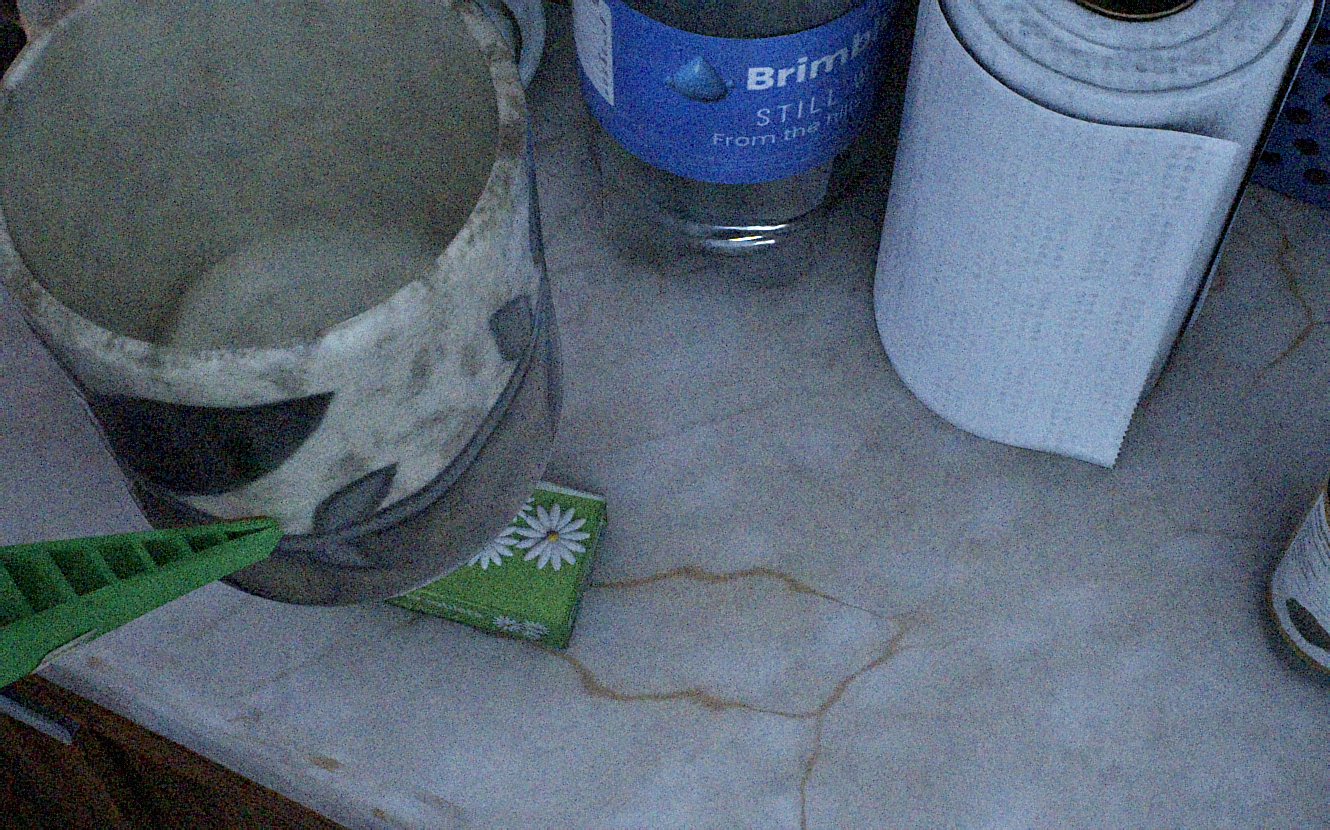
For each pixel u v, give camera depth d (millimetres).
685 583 637
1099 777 607
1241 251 699
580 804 602
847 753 610
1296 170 691
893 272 644
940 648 627
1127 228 557
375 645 627
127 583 344
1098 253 568
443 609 624
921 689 620
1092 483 655
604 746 611
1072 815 601
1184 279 601
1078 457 658
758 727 614
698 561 641
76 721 781
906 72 737
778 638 628
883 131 724
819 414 667
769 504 651
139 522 647
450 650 626
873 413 667
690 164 625
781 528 647
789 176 631
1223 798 604
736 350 679
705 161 621
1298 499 653
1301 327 684
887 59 624
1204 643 628
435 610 627
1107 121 521
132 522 647
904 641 628
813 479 655
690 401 669
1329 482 602
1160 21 527
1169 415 668
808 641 628
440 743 611
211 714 618
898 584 637
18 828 1003
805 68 588
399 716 615
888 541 645
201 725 620
